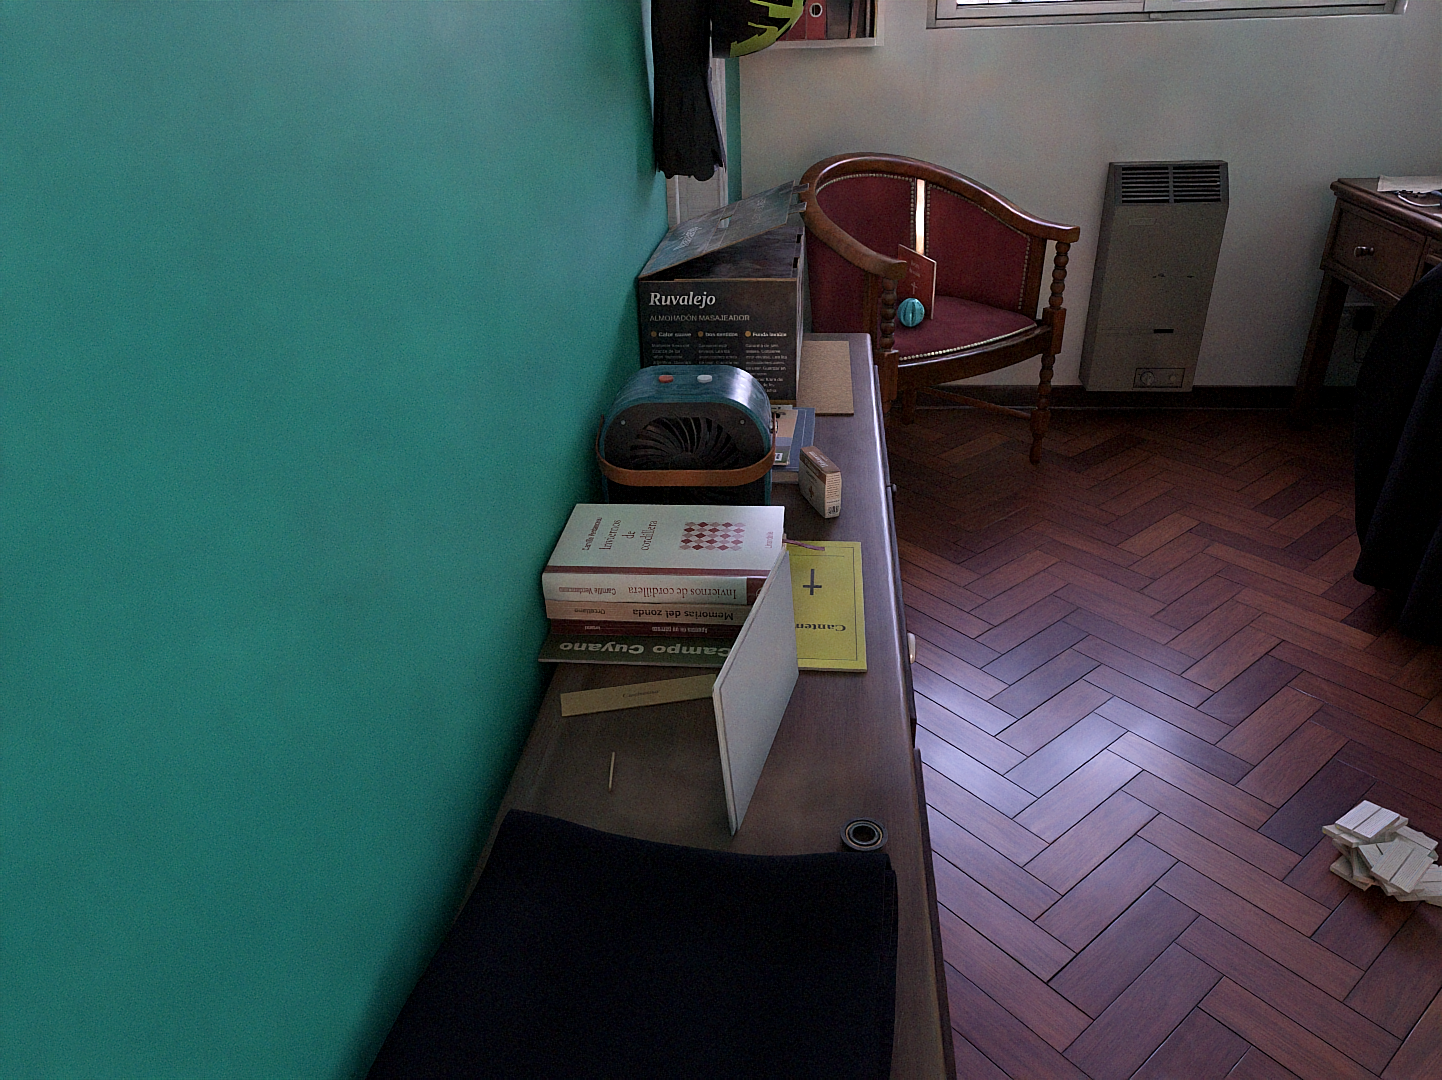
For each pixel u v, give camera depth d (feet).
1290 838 5.511
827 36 8.675
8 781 1.132
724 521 3.452
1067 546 8.404
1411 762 6.004
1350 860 5.311
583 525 3.460
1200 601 7.607
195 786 1.472
